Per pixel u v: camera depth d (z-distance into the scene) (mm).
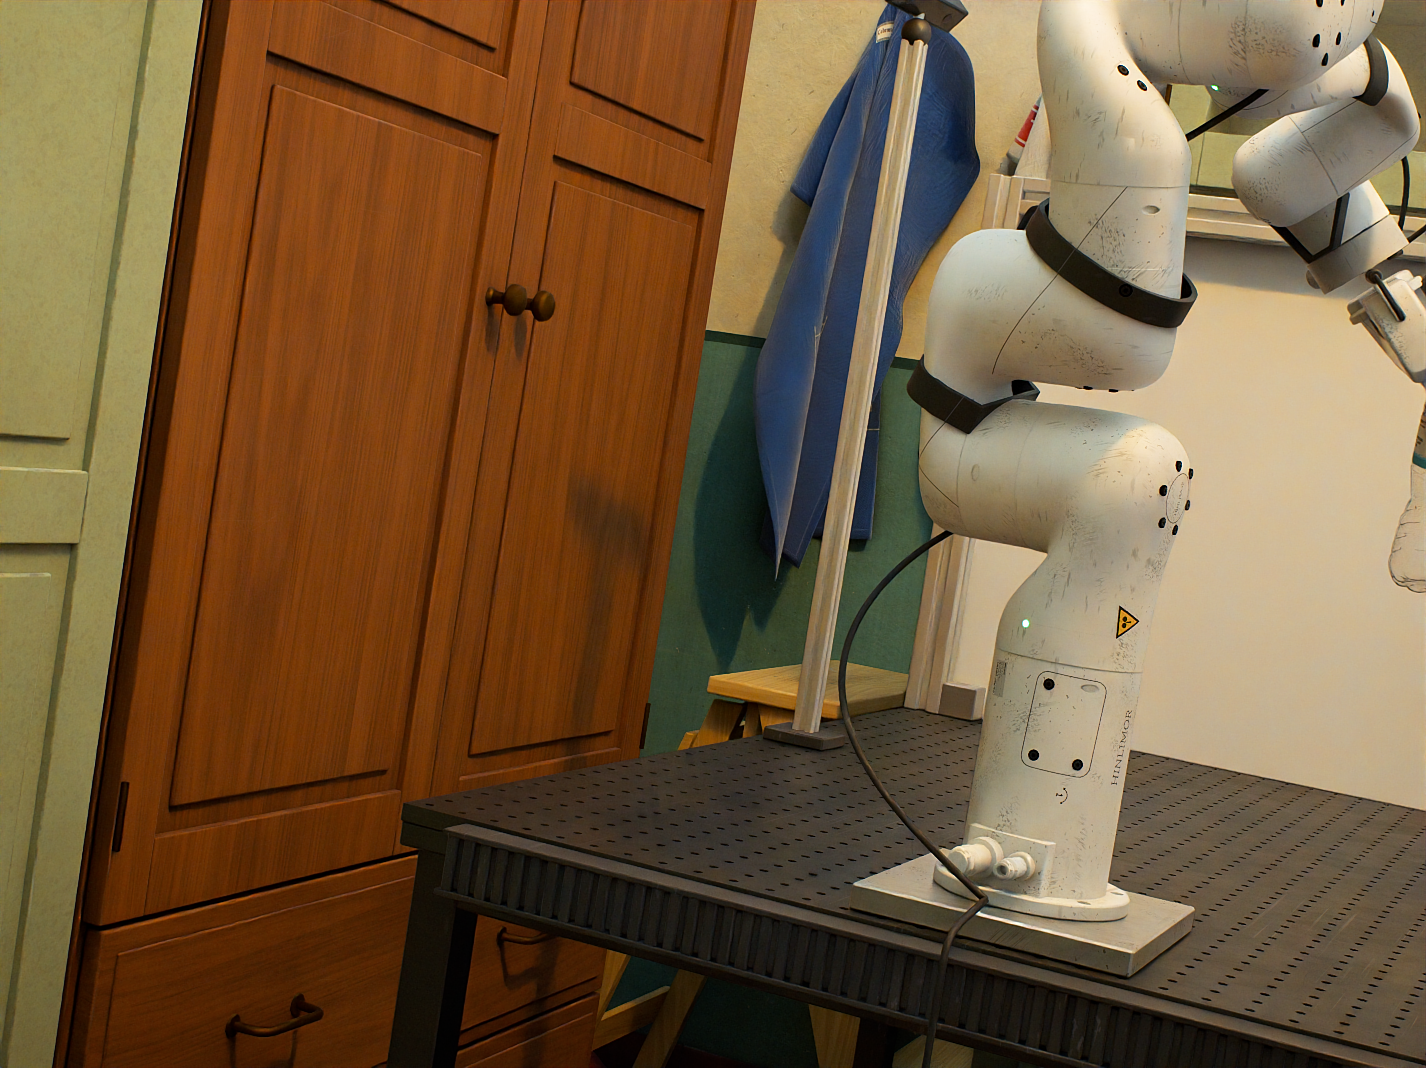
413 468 2070
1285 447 2309
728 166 2610
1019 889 1364
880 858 1550
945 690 2416
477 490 2184
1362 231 1760
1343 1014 1296
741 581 3258
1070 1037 1269
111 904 1751
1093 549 1350
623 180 2367
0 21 1484
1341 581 2285
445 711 2198
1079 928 1336
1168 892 1592
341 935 2079
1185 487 1374
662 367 2540
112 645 1738
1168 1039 1246
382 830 2123
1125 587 1359
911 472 3157
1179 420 2354
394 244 1977
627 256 2410
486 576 2230
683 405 2604
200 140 1712
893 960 1313
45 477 1597
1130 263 1326
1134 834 1823
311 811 2001
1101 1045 1262
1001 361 1385
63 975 1710
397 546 2067
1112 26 1341
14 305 1541
